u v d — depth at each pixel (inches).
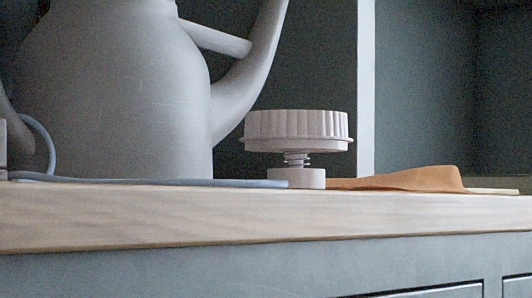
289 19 40.68
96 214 20.47
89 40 30.39
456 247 35.18
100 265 21.73
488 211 35.24
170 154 31.56
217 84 35.54
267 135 30.61
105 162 30.36
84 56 30.22
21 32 41.38
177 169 31.77
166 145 31.45
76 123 30.14
